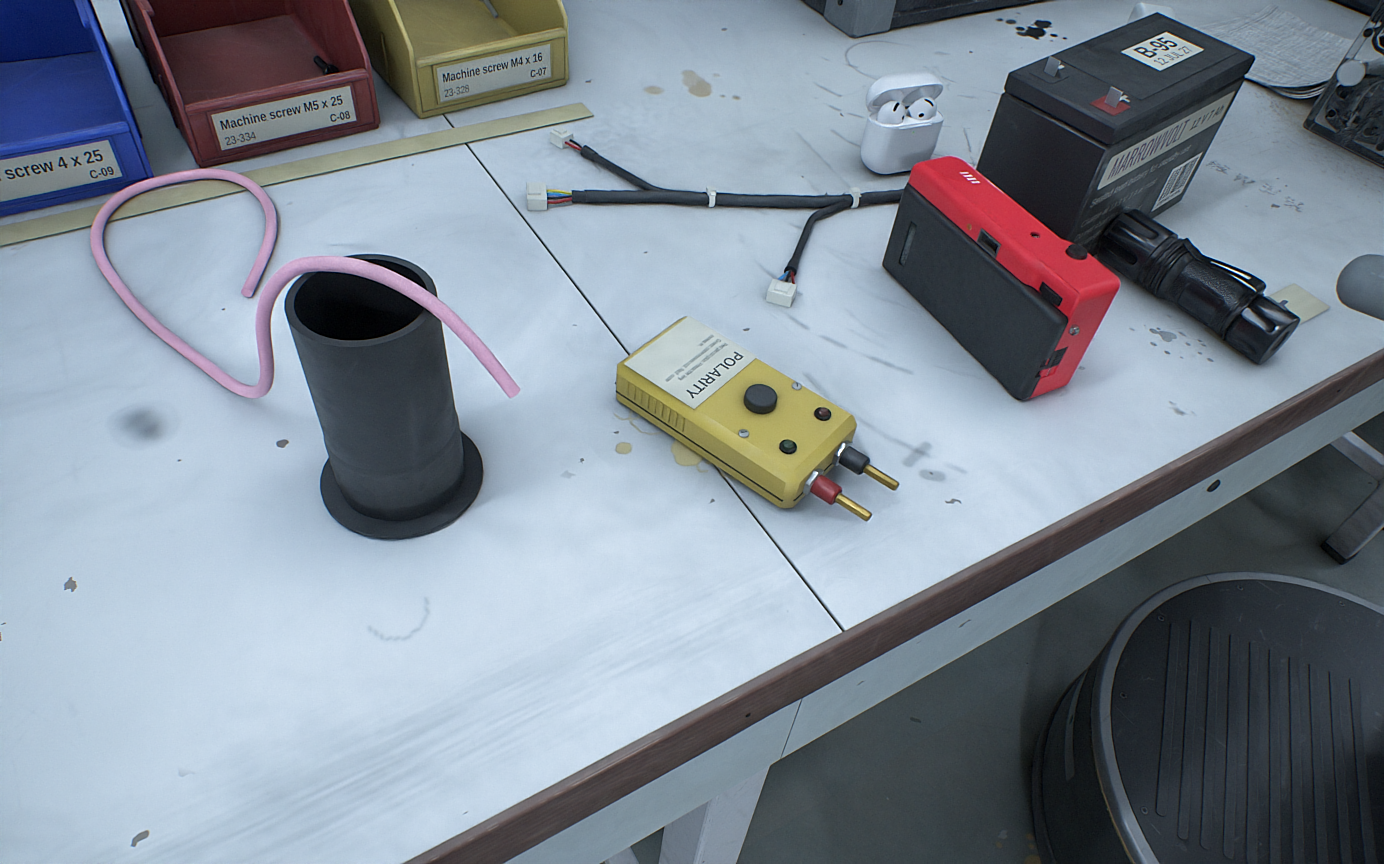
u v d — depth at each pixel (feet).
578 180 1.757
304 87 1.667
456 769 0.989
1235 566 4.677
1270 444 1.774
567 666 1.080
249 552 1.147
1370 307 1.128
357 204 1.645
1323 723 3.177
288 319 0.984
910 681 1.569
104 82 1.820
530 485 1.255
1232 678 3.264
